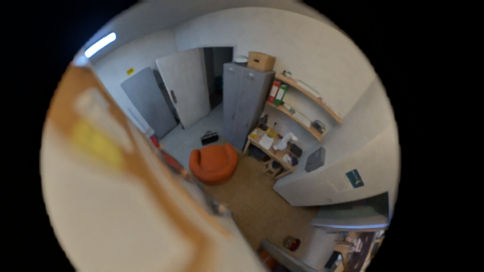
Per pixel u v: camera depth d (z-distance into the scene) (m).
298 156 1.425
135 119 1.834
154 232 0.083
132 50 0.556
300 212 1.697
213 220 0.351
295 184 1.231
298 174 1.204
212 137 2.318
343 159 0.422
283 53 0.546
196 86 1.858
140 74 0.973
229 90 1.215
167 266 0.051
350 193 0.425
